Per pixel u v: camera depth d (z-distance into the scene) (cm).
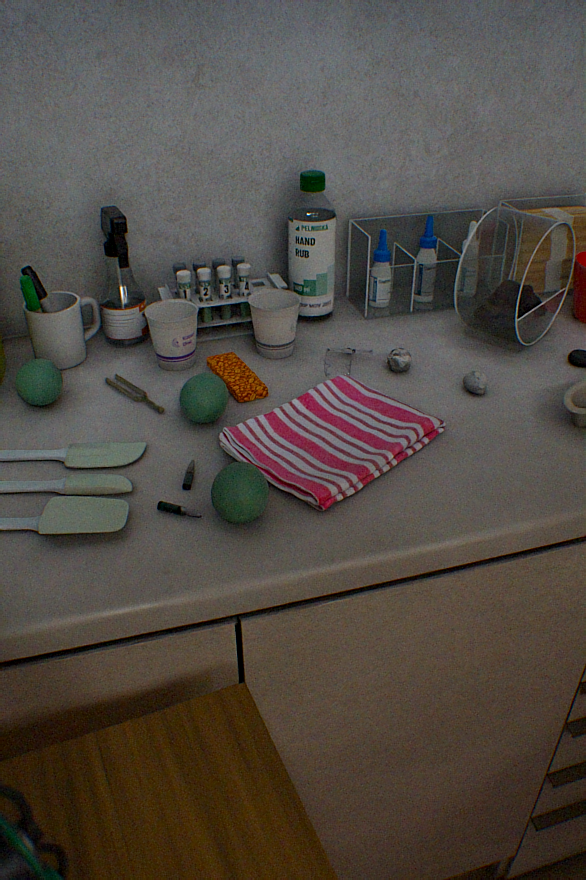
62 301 106.2
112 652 73.7
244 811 58.8
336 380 97.5
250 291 113.2
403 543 74.5
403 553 73.8
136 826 57.6
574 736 108.0
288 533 75.8
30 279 97.5
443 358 107.4
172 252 113.7
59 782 60.7
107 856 55.5
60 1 91.4
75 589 69.1
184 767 62.1
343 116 109.8
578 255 116.6
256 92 104.5
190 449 88.3
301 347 110.3
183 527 76.6
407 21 104.8
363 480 81.7
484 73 112.1
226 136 106.6
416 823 112.6
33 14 91.3
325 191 115.3
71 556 72.8
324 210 113.6
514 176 123.1
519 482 82.8
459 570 82.8
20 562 72.1
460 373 103.7
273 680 83.2
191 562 72.2
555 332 114.7
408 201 120.2
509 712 102.1
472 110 114.8
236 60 101.4
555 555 85.8
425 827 114.3
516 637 92.5
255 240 116.4
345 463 83.8
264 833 57.2
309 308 115.4
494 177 122.1
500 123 117.3
